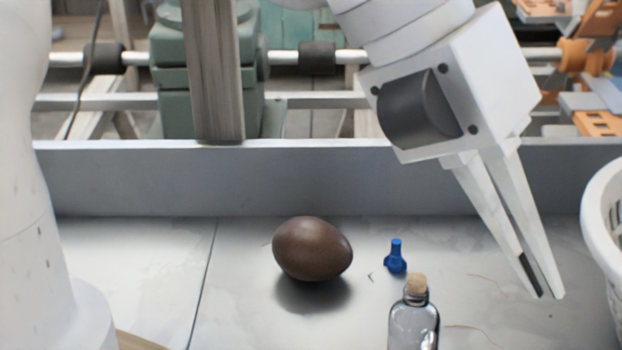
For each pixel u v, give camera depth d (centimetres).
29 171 40.2
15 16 43.7
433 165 71.8
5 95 38.0
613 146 70.5
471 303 62.8
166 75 121.0
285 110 145.4
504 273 66.4
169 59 119.5
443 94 37.1
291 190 73.5
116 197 74.2
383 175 72.5
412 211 74.7
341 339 59.1
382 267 67.4
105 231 73.2
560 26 135.7
